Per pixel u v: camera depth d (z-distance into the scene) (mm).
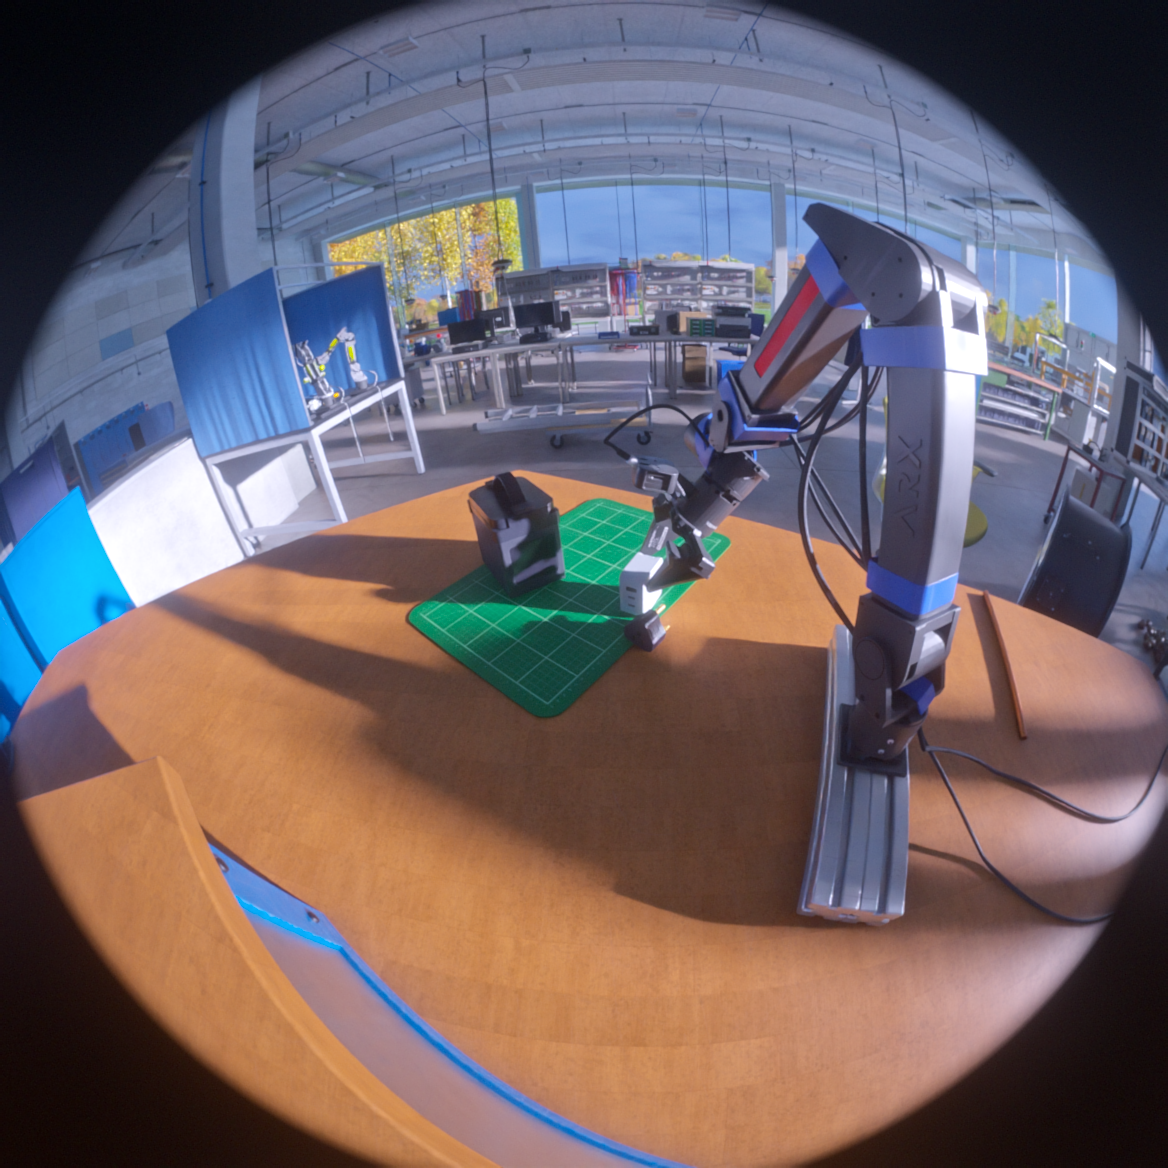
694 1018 218
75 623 1062
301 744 434
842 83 3430
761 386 365
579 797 383
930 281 160
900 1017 172
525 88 4468
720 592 607
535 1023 222
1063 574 1112
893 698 301
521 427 3640
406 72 3484
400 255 32935
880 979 207
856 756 333
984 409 4487
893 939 231
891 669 280
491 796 387
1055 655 421
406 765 416
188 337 1661
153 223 3866
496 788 394
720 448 450
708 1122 140
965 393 197
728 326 4427
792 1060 172
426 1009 225
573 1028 219
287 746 431
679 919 285
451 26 2199
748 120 6683
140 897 95
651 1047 202
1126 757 248
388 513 905
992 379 4117
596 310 9173
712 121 7108
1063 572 1111
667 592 612
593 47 3074
